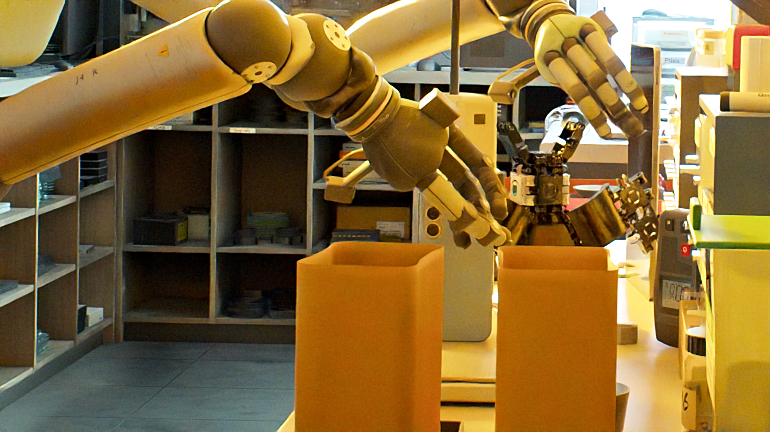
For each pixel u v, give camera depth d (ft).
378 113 5.793
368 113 5.780
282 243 22.541
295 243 22.617
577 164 13.969
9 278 19.296
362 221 23.128
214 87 5.504
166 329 22.455
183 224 22.647
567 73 6.632
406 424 4.103
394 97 5.836
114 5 23.474
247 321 22.348
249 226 23.092
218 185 22.378
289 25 5.658
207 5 7.625
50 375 20.271
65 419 18.366
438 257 4.383
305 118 23.339
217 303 22.472
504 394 4.093
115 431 17.906
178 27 5.532
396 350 4.087
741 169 4.941
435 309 4.374
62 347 20.378
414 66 23.194
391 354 4.086
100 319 22.016
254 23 5.474
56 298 20.768
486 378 5.268
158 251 22.328
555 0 6.919
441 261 4.405
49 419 18.355
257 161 23.757
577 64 6.645
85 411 18.725
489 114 7.160
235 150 23.312
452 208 5.873
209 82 5.491
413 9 7.428
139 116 5.554
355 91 5.787
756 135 4.937
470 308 6.240
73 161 20.717
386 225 23.139
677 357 6.057
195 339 22.454
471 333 6.243
